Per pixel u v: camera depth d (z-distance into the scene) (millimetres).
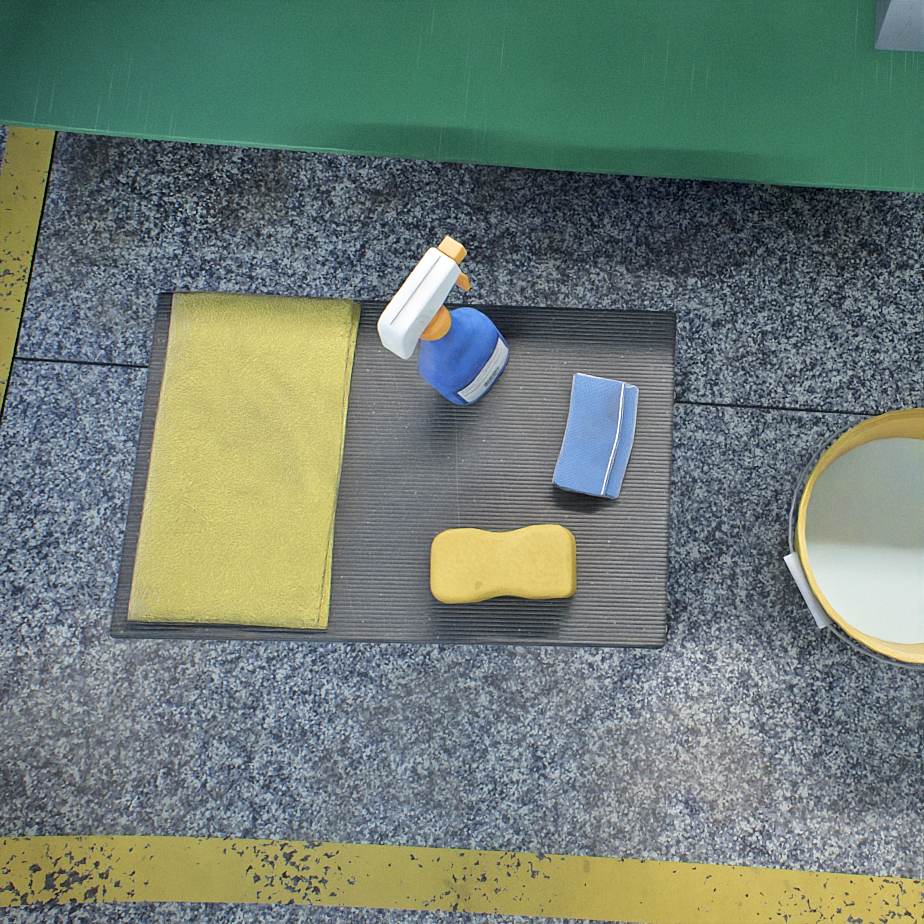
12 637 1292
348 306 938
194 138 1178
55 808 1255
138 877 1241
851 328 1387
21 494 1326
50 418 1345
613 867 1250
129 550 904
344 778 1265
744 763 1275
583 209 1414
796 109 1198
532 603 900
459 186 1417
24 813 1254
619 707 1286
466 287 785
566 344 946
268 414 920
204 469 909
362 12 1212
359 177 1417
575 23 1214
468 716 1281
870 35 1217
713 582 1317
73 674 1285
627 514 916
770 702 1290
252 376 926
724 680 1294
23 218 1396
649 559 909
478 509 915
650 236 1408
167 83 1190
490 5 1216
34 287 1379
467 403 923
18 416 1345
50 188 1406
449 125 1186
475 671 1292
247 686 1284
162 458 912
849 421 1362
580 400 911
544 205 1414
